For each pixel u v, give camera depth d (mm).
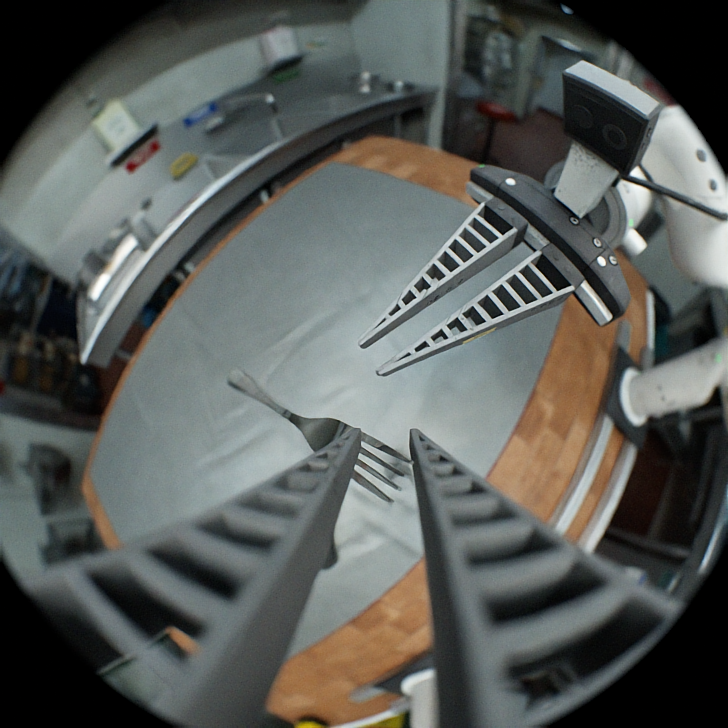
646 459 790
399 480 342
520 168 1741
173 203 755
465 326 109
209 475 379
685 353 551
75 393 1163
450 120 1011
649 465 764
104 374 1561
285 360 431
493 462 334
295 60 606
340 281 469
